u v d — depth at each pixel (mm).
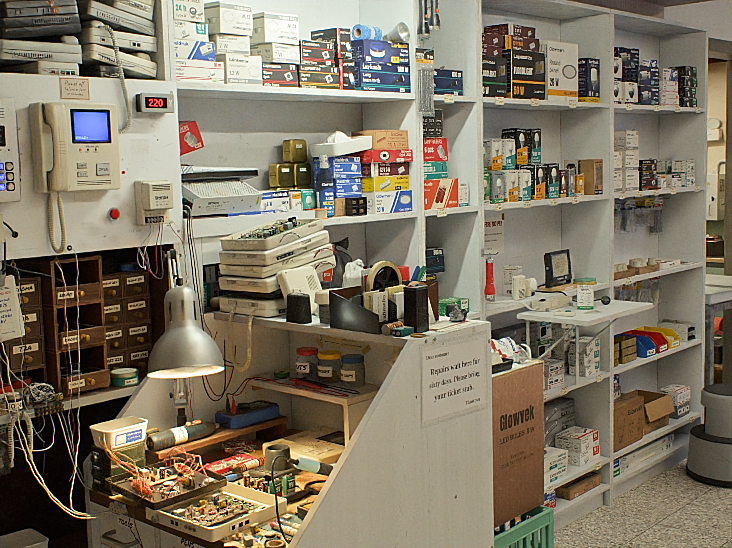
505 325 3985
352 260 3289
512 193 3605
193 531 1973
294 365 2732
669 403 4651
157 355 2134
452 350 2168
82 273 2406
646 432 4534
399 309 2204
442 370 2145
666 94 4493
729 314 6017
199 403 2516
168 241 2443
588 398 4253
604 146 4078
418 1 3103
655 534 3910
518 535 2722
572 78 3890
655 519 4070
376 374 2519
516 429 2760
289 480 2194
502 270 3947
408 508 2086
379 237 3286
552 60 3771
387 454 2024
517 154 3764
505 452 2726
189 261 2494
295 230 2488
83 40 2292
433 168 3246
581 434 4154
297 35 2742
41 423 2473
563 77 3839
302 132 3085
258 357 2657
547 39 4096
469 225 3437
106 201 2305
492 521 2324
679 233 4874
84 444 2568
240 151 2903
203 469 2160
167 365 2112
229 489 2222
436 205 3267
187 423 2377
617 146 4258
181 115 2738
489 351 2275
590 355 4111
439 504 2166
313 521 1873
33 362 2280
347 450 1946
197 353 2127
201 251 2521
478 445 2264
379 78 3005
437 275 3560
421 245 3182
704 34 4686
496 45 3517
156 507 2052
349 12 3212
